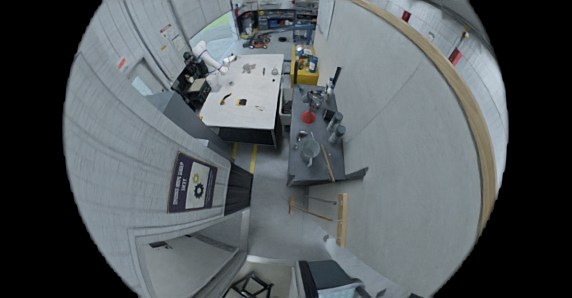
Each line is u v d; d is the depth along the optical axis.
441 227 0.091
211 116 1.804
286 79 3.449
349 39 0.759
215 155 0.984
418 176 0.247
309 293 0.646
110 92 0.148
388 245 0.257
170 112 0.866
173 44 1.732
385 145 0.450
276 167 2.344
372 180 0.506
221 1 2.663
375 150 0.520
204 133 1.447
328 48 1.327
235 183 1.462
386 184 0.401
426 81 0.224
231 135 2.398
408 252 0.153
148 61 1.239
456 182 0.100
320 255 1.531
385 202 0.376
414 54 0.249
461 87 0.094
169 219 0.411
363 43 0.582
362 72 0.644
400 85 0.353
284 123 2.130
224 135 2.397
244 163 2.371
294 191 2.135
